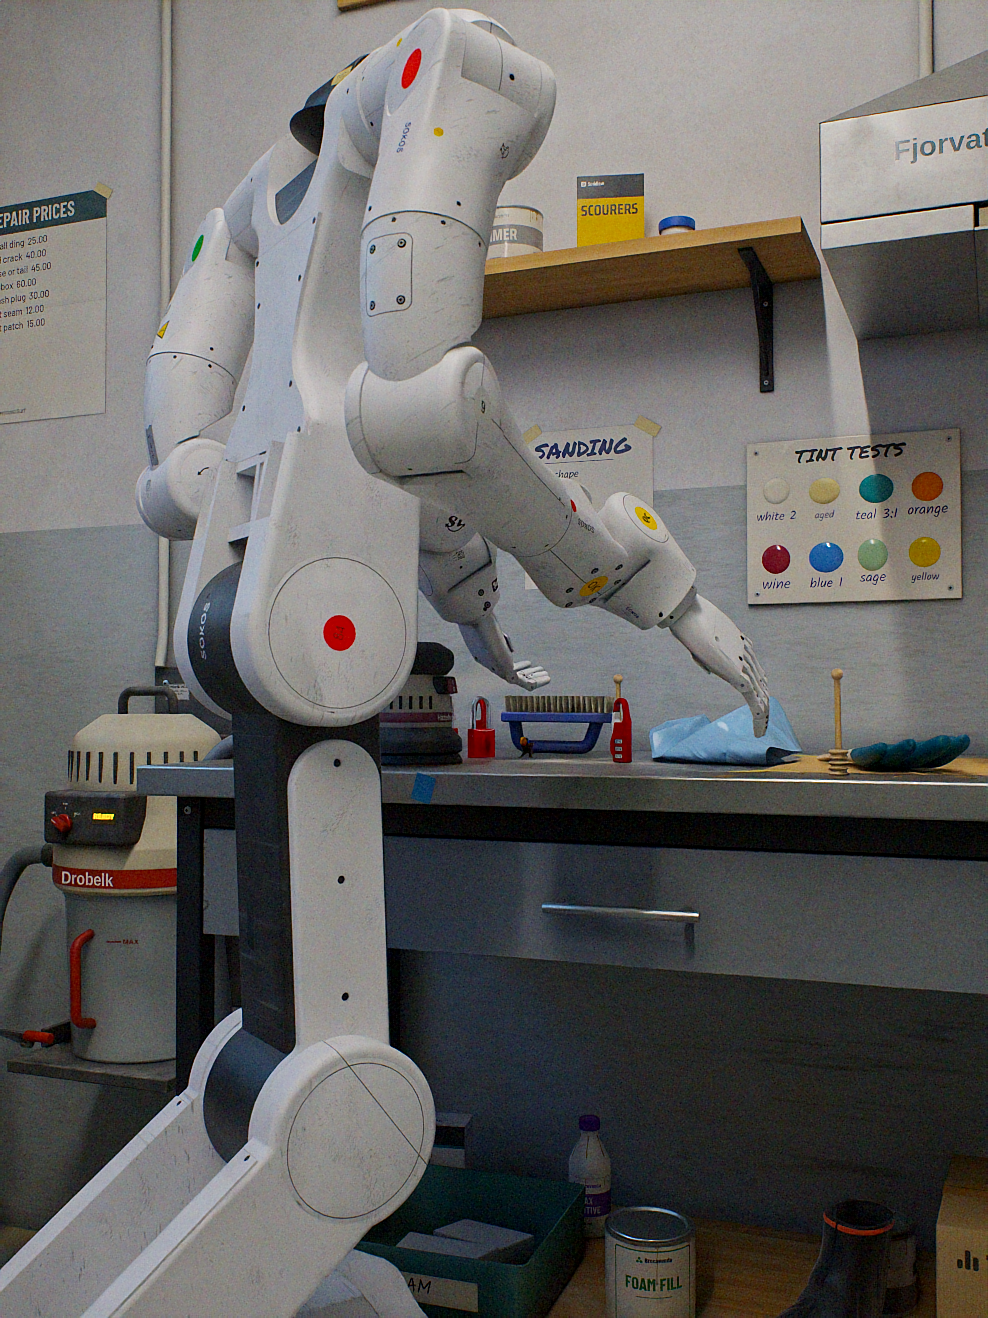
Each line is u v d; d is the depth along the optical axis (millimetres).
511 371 2044
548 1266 1571
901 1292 1568
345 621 1056
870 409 1836
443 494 960
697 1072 1905
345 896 1087
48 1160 2347
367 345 908
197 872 1554
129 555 2312
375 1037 1099
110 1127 2297
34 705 2384
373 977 1100
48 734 2370
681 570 1225
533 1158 1997
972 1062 1763
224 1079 1112
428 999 2071
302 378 1080
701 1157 1900
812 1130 1841
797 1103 1850
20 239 2423
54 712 2367
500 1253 1673
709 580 1916
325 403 1062
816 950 1281
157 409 1267
